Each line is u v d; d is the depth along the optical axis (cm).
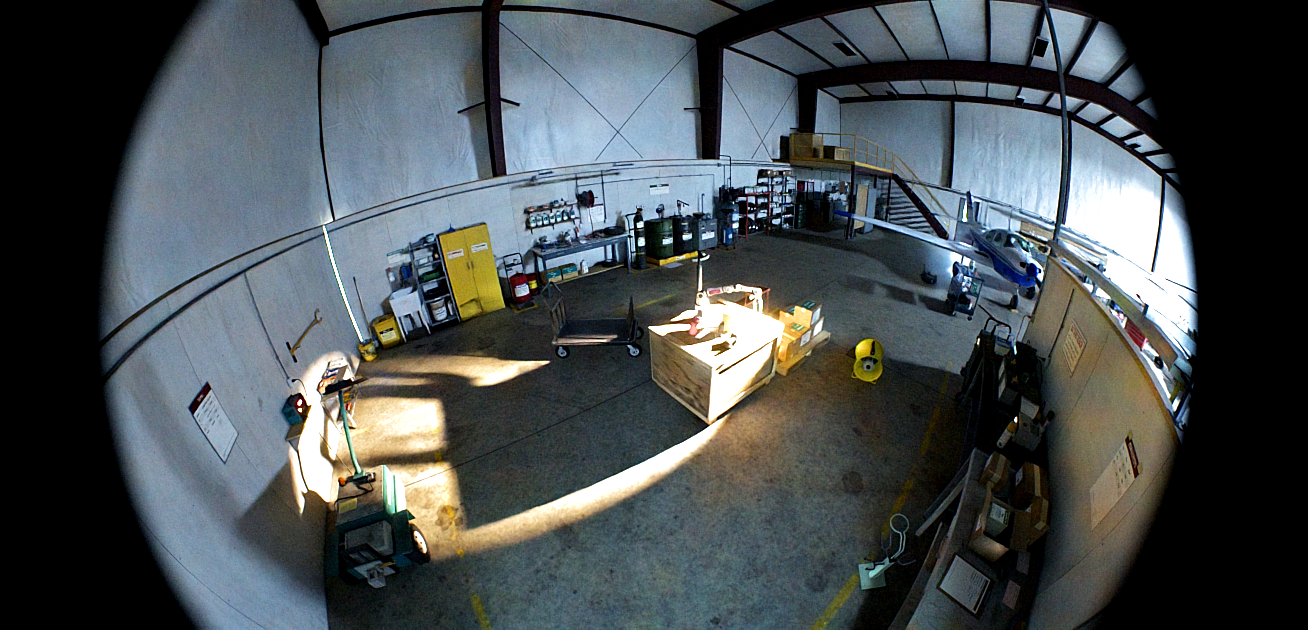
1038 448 93.9
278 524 96.7
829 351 389.7
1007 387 135.1
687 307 537.8
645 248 794.3
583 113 652.9
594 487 239.8
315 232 321.4
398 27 335.6
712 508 215.7
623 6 538.3
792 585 149.7
